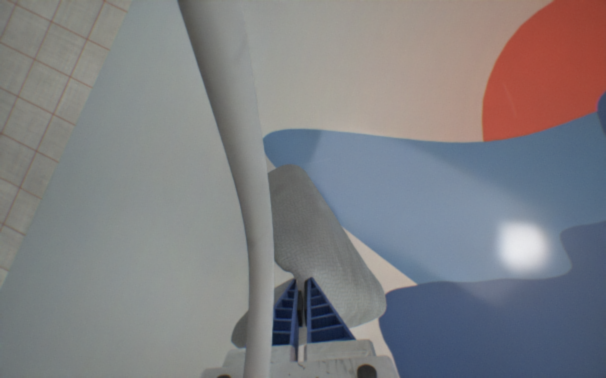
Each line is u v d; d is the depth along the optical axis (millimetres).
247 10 339
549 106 325
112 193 351
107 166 351
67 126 353
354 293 207
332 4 335
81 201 353
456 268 333
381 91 334
